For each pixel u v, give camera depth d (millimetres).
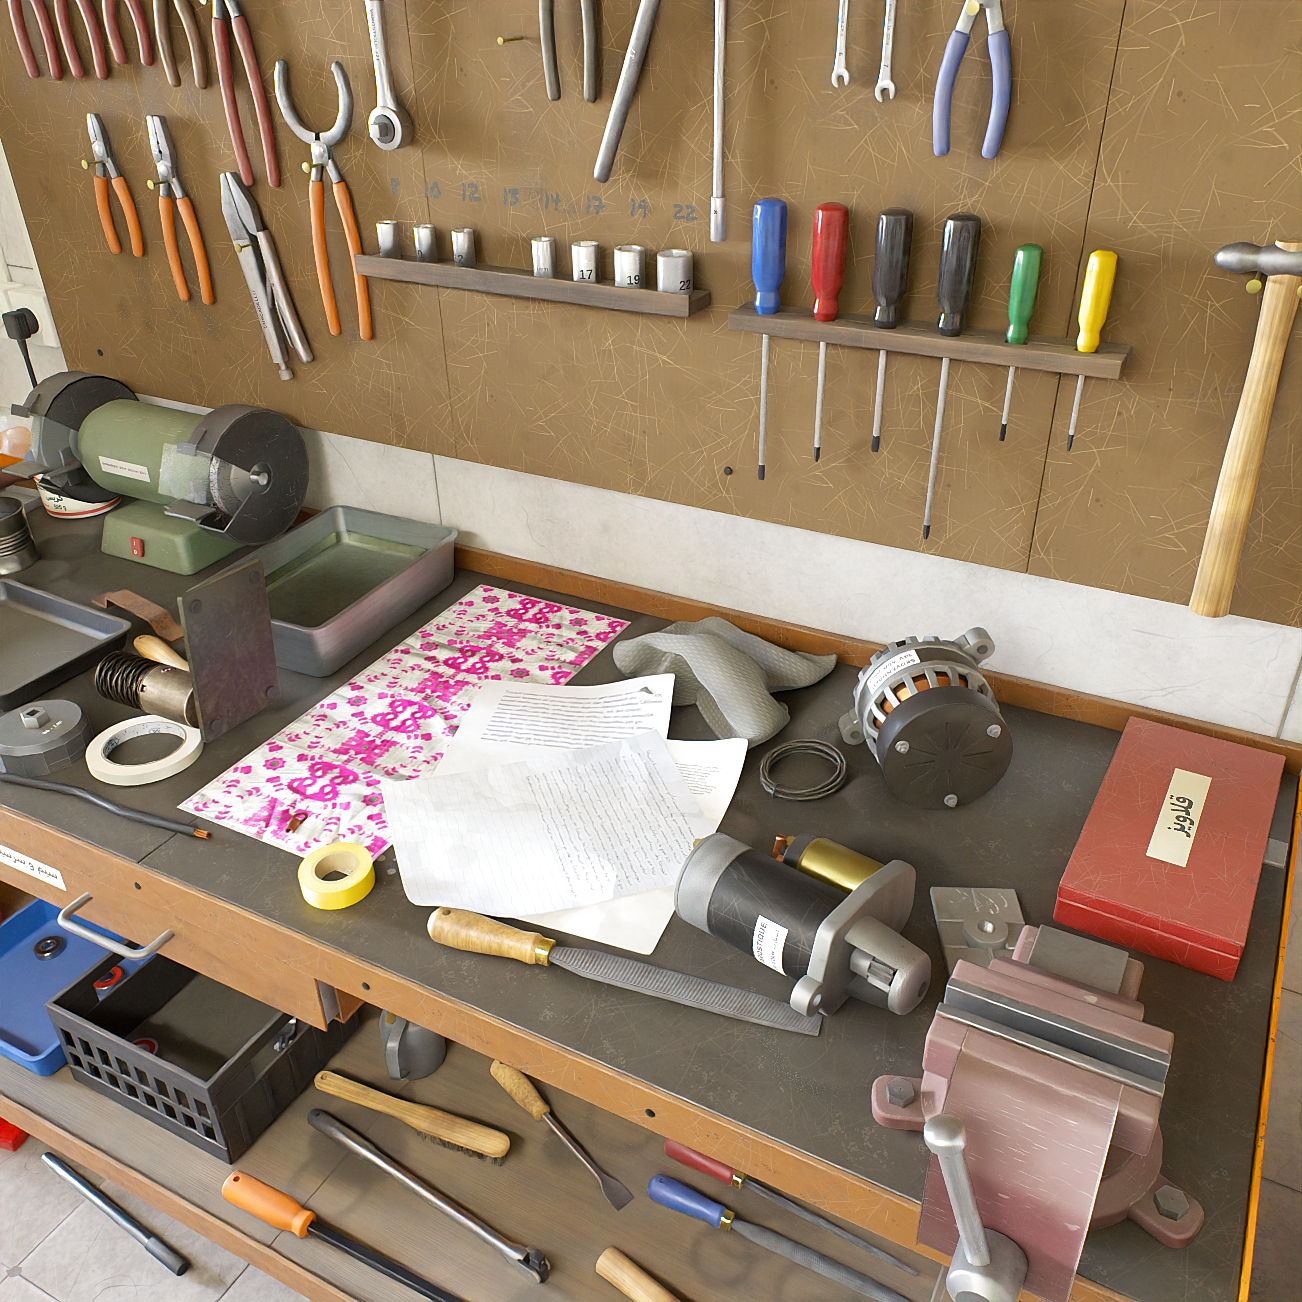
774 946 890
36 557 1578
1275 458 998
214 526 1493
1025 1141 651
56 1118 1538
